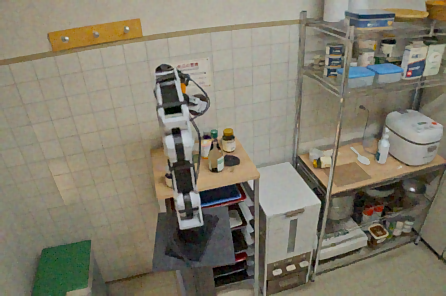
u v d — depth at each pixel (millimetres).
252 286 1975
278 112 1727
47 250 1691
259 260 1833
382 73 1312
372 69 1349
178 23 1344
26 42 1203
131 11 1264
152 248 1994
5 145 1392
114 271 2011
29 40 1202
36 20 1173
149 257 2029
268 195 1647
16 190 1524
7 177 1474
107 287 2004
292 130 1817
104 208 1735
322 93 1742
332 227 2120
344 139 1967
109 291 1978
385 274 1966
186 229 1013
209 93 1559
